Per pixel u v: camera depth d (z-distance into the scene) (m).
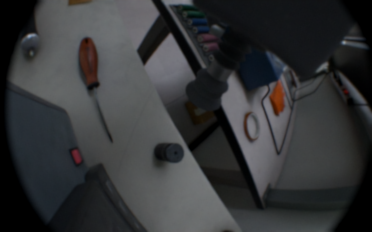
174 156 0.161
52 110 0.073
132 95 0.183
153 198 0.166
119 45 0.181
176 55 1.420
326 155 0.345
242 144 0.306
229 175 0.489
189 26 0.268
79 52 0.126
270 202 0.319
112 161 0.148
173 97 1.296
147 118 0.190
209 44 0.275
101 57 0.162
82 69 0.130
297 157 0.462
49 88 0.109
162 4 0.257
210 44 0.277
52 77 0.113
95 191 0.071
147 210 0.155
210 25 0.057
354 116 0.292
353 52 0.293
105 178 0.114
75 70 0.136
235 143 0.304
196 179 0.215
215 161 0.838
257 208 0.354
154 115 0.197
